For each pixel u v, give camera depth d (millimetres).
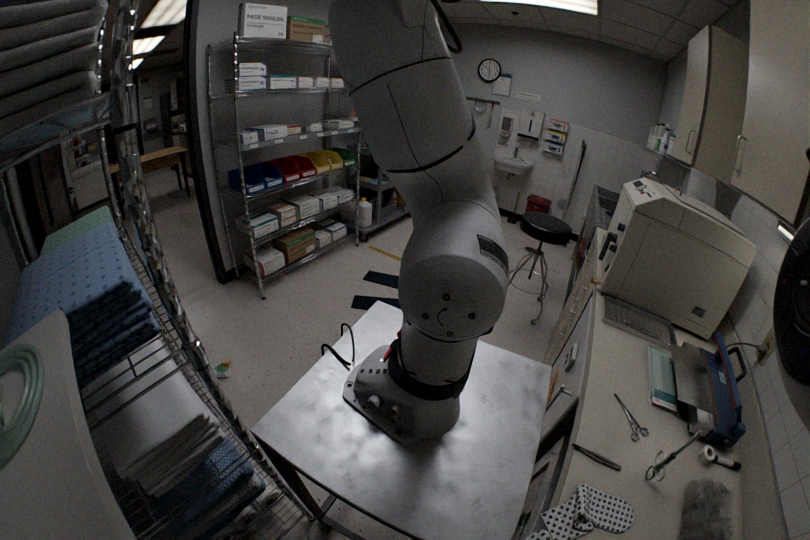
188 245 2694
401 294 256
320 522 882
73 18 84
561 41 2603
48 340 118
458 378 407
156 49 2970
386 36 201
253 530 842
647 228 753
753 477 218
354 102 252
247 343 1747
